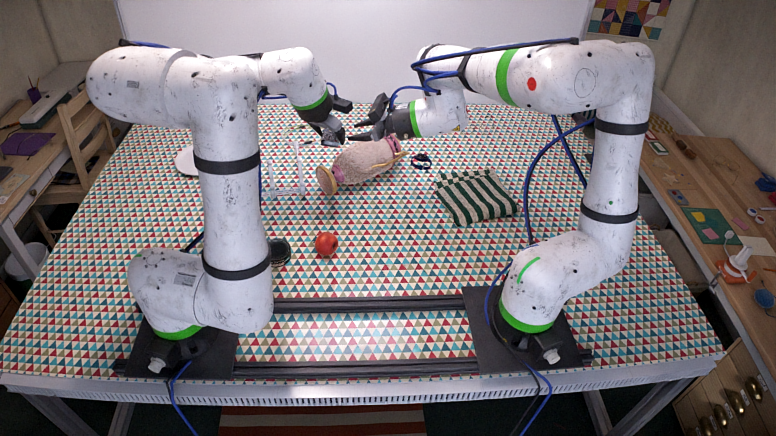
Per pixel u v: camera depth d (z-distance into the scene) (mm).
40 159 1857
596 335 1074
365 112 1876
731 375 1426
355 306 1100
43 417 1694
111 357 994
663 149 1993
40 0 2384
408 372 976
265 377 969
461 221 1365
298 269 1222
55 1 2396
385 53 1792
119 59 632
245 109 642
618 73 716
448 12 1686
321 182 1478
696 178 1857
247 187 706
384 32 1732
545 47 724
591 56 699
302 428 1747
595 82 701
